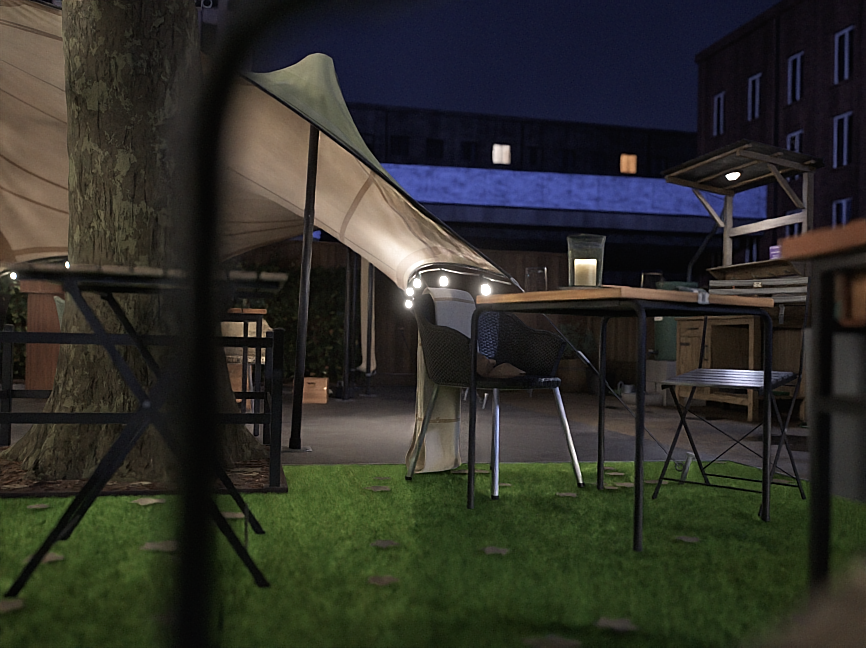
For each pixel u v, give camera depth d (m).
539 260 11.011
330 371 10.363
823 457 1.328
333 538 2.397
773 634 0.338
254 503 2.886
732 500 3.169
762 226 7.252
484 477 3.563
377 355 10.500
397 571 2.089
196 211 0.321
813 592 1.330
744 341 7.206
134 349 3.289
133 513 2.633
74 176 3.411
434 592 1.919
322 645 1.572
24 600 1.747
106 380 3.275
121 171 3.300
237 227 8.877
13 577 1.947
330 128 4.081
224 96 0.320
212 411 0.323
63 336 2.944
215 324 0.323
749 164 6.914
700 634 1.676
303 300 4.291
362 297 9.604
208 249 0.321
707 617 1.772
